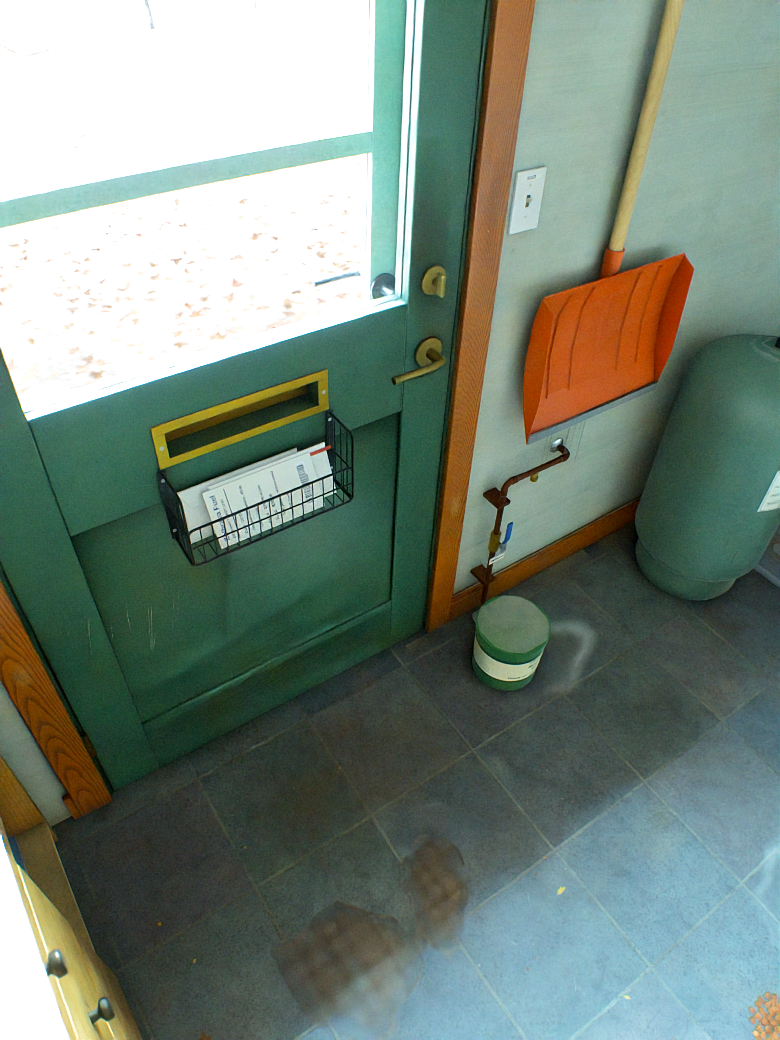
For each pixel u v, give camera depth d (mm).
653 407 2127
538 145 1299
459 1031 1421
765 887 1639
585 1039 1416
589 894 1622
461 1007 1453
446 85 1122
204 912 1564
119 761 1681
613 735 1912
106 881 1599
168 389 1170
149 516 1313
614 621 2183
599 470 2167
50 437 1100
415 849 1683
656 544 2156
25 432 1071
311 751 1850
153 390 1155
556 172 1363
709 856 1689
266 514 1376
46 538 1204
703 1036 1421
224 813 1725
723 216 1756
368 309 1328
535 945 1542
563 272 1545
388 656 2066
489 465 1820
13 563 1195
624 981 1494
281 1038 1401
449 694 1985
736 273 1949
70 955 1034
